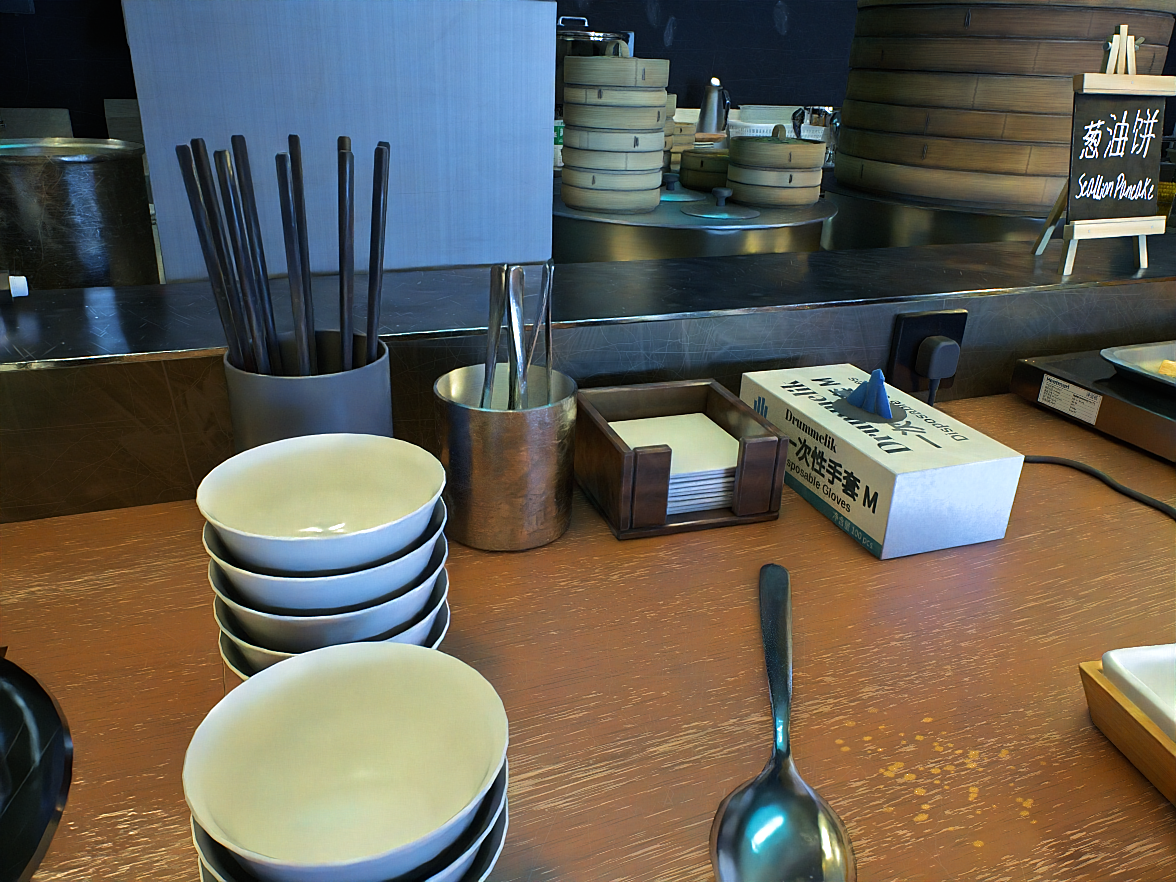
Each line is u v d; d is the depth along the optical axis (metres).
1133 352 0.944
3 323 0.697
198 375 0.664
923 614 0.586
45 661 0.510
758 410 0.787
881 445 0.665
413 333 0.713
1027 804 0.437
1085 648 0.558
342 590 0.396
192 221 0.837
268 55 0.808
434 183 0.907
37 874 0.381
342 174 0.483
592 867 0.394
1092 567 0.650
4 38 2.609
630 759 0.456
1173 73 4.346
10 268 0.821
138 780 0.431
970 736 0.480
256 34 0.798
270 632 0.405
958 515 0.657
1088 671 0.476
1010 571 0.640
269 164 0.843
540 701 0.494
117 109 2.754
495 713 0.345
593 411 0.702
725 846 0.398
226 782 0.329
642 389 0.758
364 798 0.359
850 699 0.505
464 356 0.737
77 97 2.730
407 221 0.911
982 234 1.479
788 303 0.845
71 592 0.574
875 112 1.549
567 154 1.288
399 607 0.415
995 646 0.556
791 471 0.747
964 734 0.482
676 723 0.481
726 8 3.385
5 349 0.640
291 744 0.362
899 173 1.530
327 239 0.889
